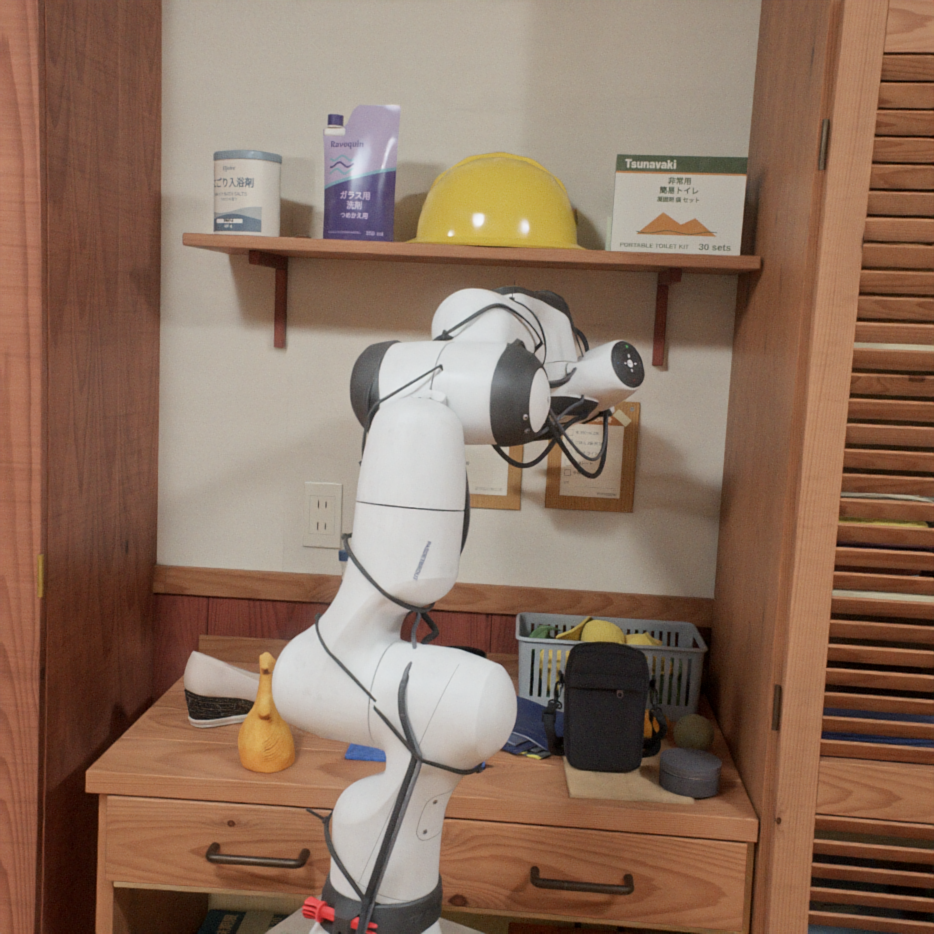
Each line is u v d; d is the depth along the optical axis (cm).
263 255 188.5
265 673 165.2
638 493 206.9
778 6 178.4
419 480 113.6
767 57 184.8
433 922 118.5
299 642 119.1
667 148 199.7
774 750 155.6
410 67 201.2
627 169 181.1
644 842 158.3
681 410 204.6
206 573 212.5
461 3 199.4
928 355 146.0
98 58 176.6
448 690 111.6
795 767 153.1
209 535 213.5
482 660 115.1
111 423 188.6
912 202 144.5
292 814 161.5
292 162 204.6
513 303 134.4
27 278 160.6
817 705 151.9
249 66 203.2
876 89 142.7
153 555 212.7
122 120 187.1
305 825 161.5
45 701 169.9
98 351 181.6
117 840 163.7
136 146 193.7
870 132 143.3
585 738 167.5
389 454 114.3
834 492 148.6
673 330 203.1
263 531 212.7
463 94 201.1
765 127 182.3
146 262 201.0
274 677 118.9
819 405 147.5
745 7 196.2
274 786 161.3
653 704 168.3
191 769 164.7
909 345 151.2
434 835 117.4
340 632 115.0
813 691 151.8
